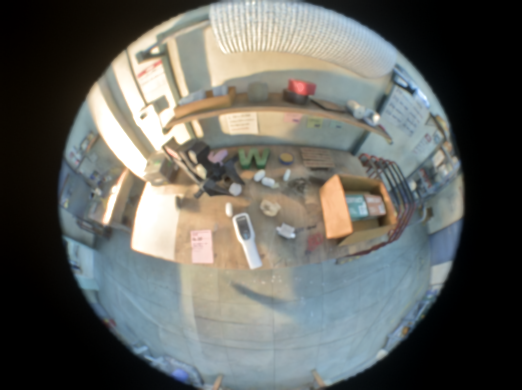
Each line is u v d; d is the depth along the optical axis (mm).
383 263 994
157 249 447
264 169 661
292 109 336
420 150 488
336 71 285
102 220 414
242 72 343
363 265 1039
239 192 566
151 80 228
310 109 342
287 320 822
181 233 495
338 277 1017
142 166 687
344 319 723
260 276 1075
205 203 568
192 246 471
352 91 359
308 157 665
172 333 570
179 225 513
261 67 325
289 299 947
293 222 528
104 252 874
